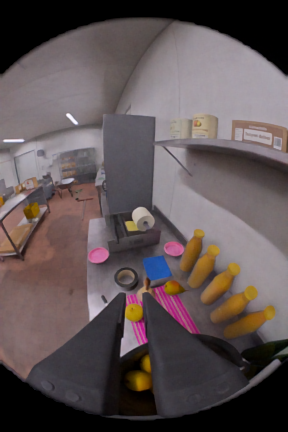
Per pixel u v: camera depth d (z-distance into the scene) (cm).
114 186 106.1
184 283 54.5
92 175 576.7
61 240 203.0
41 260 154.9
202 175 54.3
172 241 78.1
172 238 85.3
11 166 361.0
